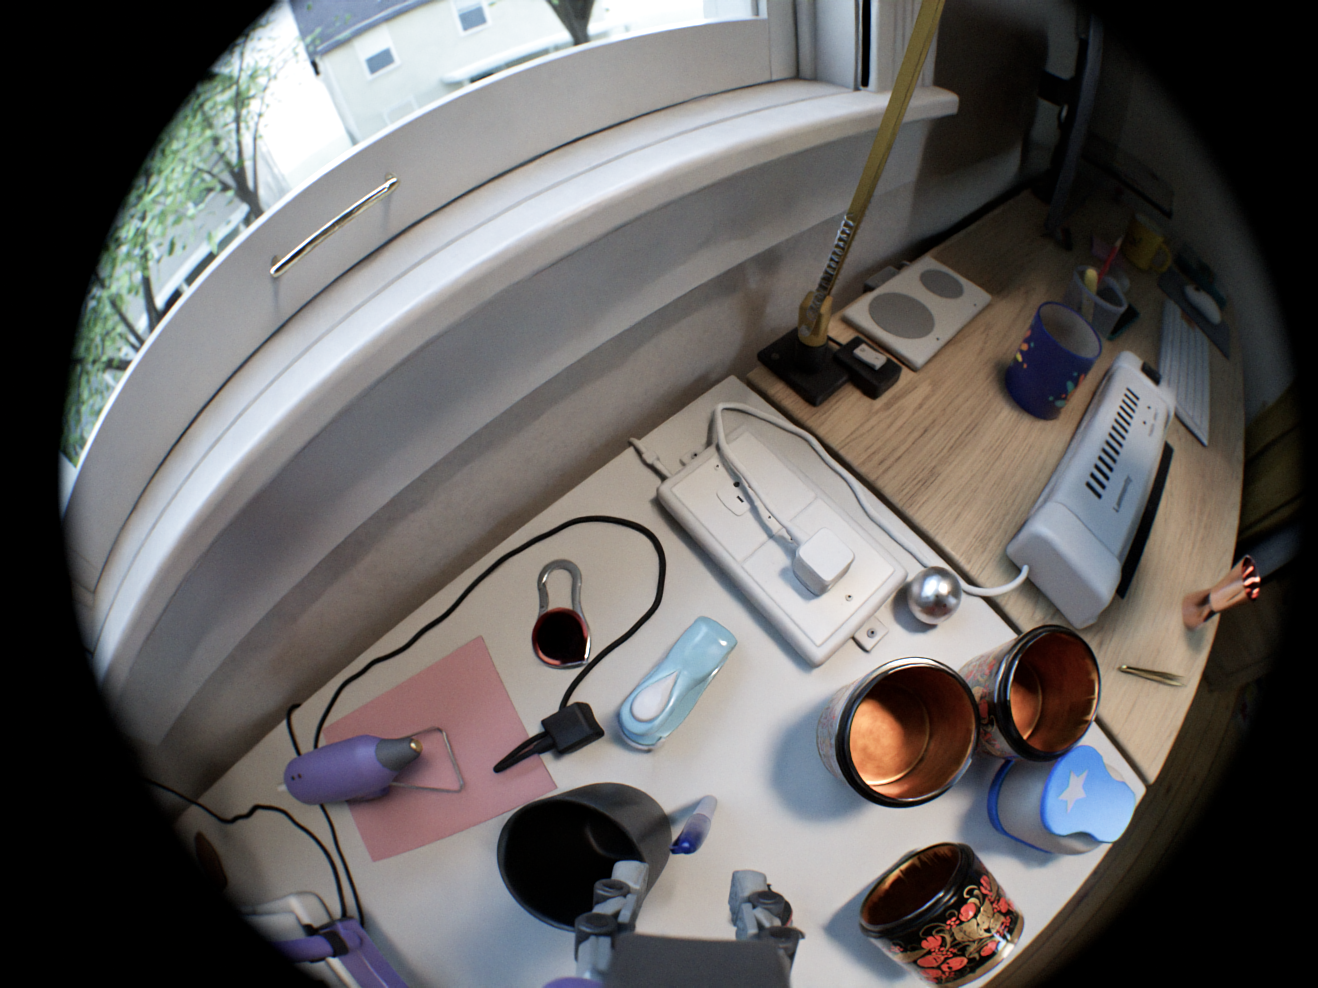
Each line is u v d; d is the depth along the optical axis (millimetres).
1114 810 156
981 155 528
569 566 373
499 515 417
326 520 263
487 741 309
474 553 427
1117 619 293
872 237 503
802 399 452
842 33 267
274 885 210
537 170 258
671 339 413
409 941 207
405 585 386
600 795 211
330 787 198
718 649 302
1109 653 281
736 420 430
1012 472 384
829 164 345
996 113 467
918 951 142
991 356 455
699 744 299
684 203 293
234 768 284
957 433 412
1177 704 229
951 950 133
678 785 285
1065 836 168
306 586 298
